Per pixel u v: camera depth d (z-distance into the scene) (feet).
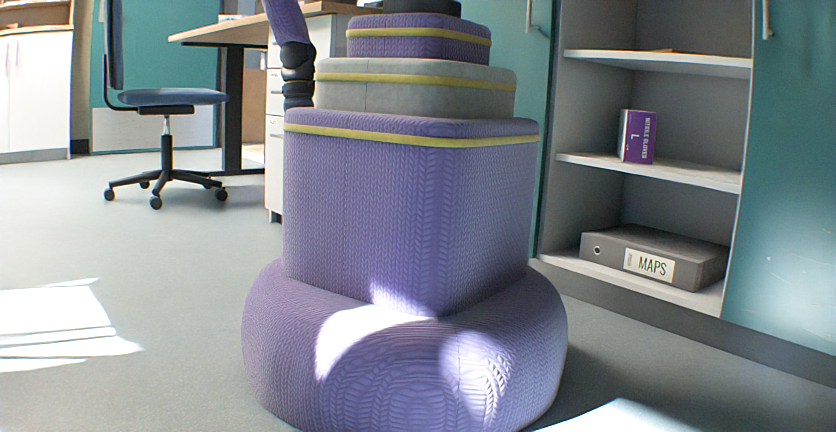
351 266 2.888
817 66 2.962
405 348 2.570
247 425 2.745
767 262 3.396
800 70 3.066
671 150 5.192
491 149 2.798
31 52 10.408
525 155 3.139
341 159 2.821
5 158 10.644
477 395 2.631
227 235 6.238
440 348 2.587
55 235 5.739
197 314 4.057
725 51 4.634
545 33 4.622
